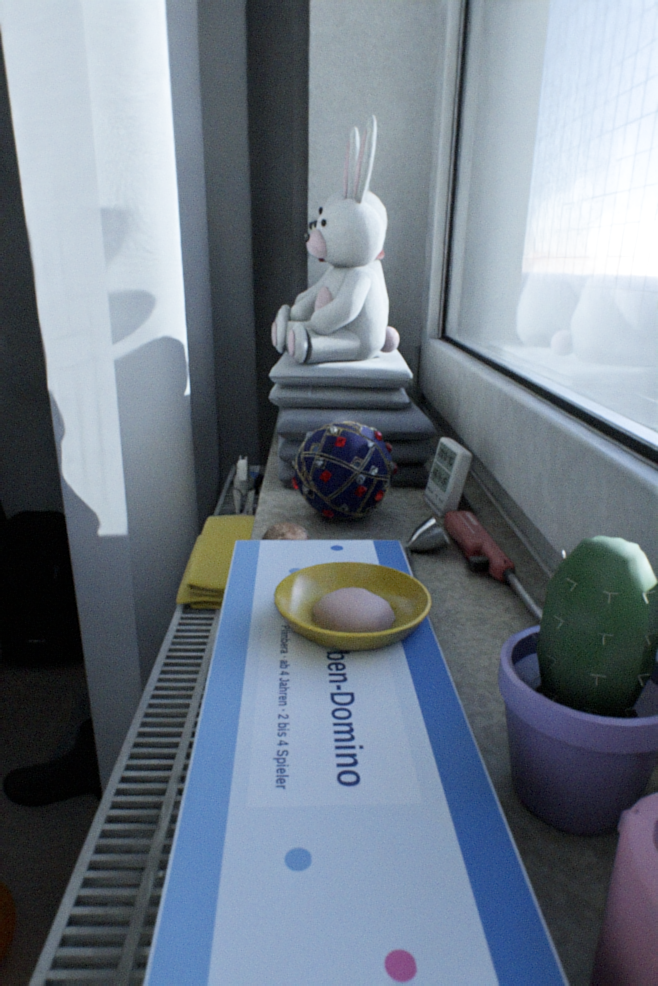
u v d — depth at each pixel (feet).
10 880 4.005
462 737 1.065
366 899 0.790
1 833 4.330
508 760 1.196
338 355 2.672
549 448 1.754
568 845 1.022
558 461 1.689
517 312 2.317
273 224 5.622
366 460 2.135
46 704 5.587
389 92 3.597
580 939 0.879
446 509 2.315
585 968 0.843
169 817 1.518
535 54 2.158
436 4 3.472
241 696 1.154
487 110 2.746
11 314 5.804
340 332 2.657
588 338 1.721
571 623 0.966
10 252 5.642
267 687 1.179
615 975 0.738
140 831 1.489
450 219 3.419
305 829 0.886
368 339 2.705
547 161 2.037
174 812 1.533
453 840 0.874
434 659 1.274
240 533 2.753
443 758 1.019
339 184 3.737
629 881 0.705
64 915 1.286
